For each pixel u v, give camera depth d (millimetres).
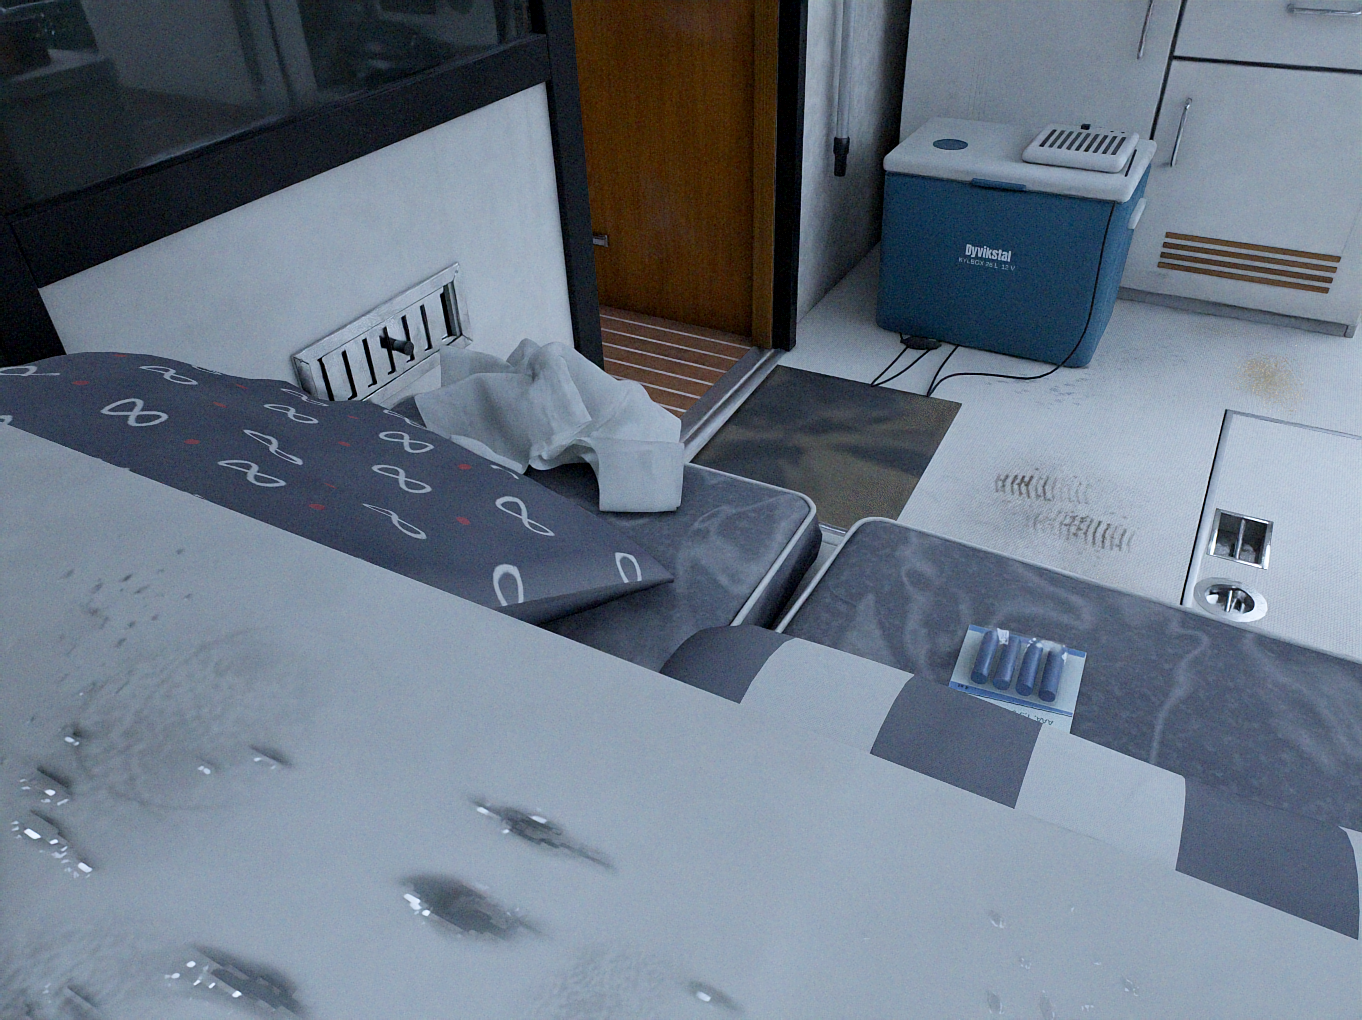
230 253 876
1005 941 202
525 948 205
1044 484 1694
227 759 247
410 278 1080
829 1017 191
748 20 1795
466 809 232
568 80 1213
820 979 197
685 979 198
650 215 2119
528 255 1251
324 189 947
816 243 2182
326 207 955
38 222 720
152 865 223
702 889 214
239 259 886
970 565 756
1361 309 2016
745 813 229
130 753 249
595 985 198
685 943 204
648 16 1883
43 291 745
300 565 307
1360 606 1431
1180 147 2017
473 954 204
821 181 2111
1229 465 1721
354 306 1020
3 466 357
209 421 609
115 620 289
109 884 220
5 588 302
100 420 587
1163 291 2181
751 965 200
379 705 259
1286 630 1397
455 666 270
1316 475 1690
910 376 2003
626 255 2206
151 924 212
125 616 290
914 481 1703
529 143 1195
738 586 750
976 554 770
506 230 1201
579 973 200
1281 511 1614
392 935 208
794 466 1751
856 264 2456
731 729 249
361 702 260
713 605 732
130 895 217
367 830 229
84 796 239
